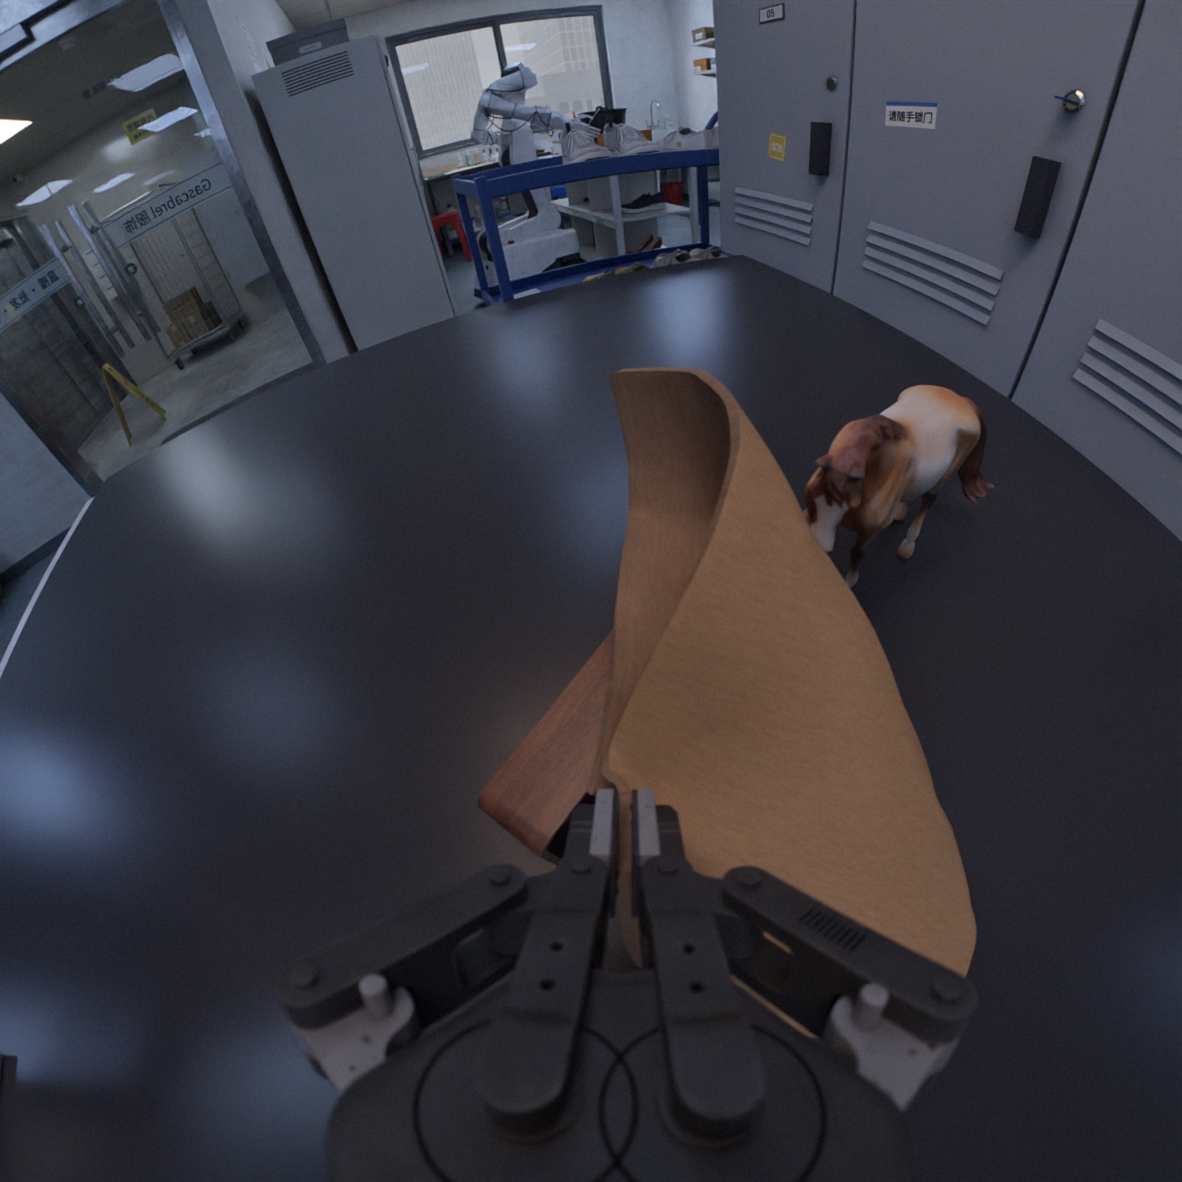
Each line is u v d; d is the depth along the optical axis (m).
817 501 0.173
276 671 0.314
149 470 0.602
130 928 0.193
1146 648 0.221
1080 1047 0.108
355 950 0.070
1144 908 0.134
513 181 0.801
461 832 0.233
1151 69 0.160
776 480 0.153
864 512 0.210
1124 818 0.166
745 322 0.569
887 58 0.380
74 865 0.218
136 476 0.602
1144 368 0.304
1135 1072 0.091
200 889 0.213
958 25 0.279
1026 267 0.387
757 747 0.156
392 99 1.349
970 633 0.260
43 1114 0.107
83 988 0.163
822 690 0.151
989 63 0.281
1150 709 0.196
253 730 0.284
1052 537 0.294
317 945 0.195
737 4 0.511
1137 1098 0.084
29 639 0.392
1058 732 0.208
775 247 0.808
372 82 1.267
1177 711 0.189
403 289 1.988
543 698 0.279
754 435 0.156
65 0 0.557
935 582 0.288
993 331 0.474
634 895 0.109
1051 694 0.223
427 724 0.276
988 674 0.241
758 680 0.150
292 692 0.301
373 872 0.221
